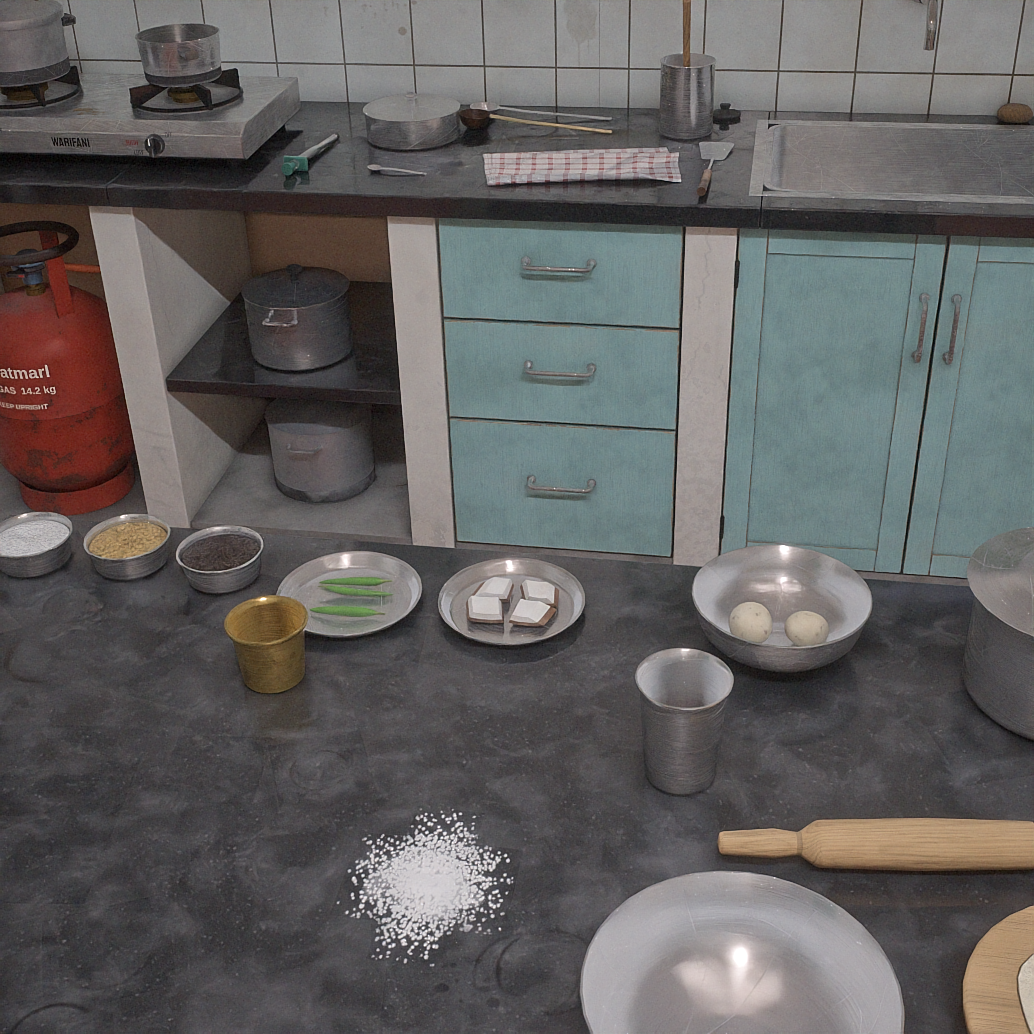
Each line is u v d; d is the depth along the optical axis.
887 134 2.749
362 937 1.093
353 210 2.526
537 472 2.784
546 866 1.150
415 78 2.961
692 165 2.588
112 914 1.120
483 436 2.763
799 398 2.607
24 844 1.189
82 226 3.295
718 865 1.146
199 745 1.290
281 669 1.334
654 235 2.484
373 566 1.527
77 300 3.022
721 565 1.425
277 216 3.192
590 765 1.252
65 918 1.118
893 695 1.321
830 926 1.003
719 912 1.039
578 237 2.511
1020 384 2.516
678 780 1.204
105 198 2.602
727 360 2.583
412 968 1.065
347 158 2.685
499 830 1.187
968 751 1.252
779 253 2.463
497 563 1.509
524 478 2.797
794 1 2.747
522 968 1.062
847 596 1.401
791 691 1.330
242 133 2.591
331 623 1.444
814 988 1.012
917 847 1.111
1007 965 1.015
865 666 1.359
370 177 2.585
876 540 2.737
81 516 3.174
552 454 2.757
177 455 2.923
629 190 2.482
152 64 2.655
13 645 1.429
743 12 2.775
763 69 2.825
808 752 1.257
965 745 1.259
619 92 2.900
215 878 1.150
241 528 1.543
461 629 1.428
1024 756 1.244
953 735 1.270
